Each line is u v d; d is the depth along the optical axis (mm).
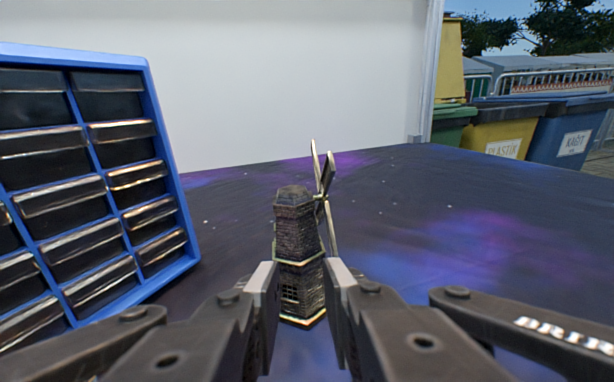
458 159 689
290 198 192
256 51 710
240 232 381
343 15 748
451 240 323
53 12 564
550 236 317
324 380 173
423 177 566
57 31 576
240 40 690
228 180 648
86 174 207
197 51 669
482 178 534
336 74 799
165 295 263
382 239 336
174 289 271
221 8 654
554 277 250
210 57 682
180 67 669
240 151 787
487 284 247
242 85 728
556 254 283
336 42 767
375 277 267
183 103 698
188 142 734
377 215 404
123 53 624
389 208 425
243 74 719
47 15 563
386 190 506
